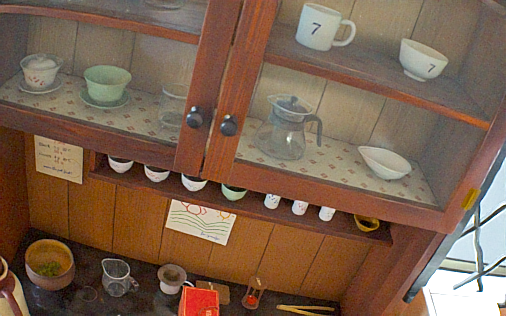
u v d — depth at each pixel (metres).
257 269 1.156
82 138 0.689
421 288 1.094
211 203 0.933
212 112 0.656
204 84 0.633
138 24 0.590
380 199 0.728
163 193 0.924
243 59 0.610
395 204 0.732
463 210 0.735
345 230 0.972
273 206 0.965
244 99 0.643
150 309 1.025
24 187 1.028
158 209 1.058
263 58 0.612
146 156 0.702
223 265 1.148
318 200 0.733
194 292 0.990
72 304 0.956
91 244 1.138
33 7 0.571
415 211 0.739
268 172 0.708
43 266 1.012
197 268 1.159
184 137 0.680
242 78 0.626
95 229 1.106
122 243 1.127
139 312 1.006
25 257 0.932
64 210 1.079
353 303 1.108
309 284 1.175
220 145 0.685
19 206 1.011
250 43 0.598
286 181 0.716
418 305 1.078
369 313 0.990
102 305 0.987
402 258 0.909
